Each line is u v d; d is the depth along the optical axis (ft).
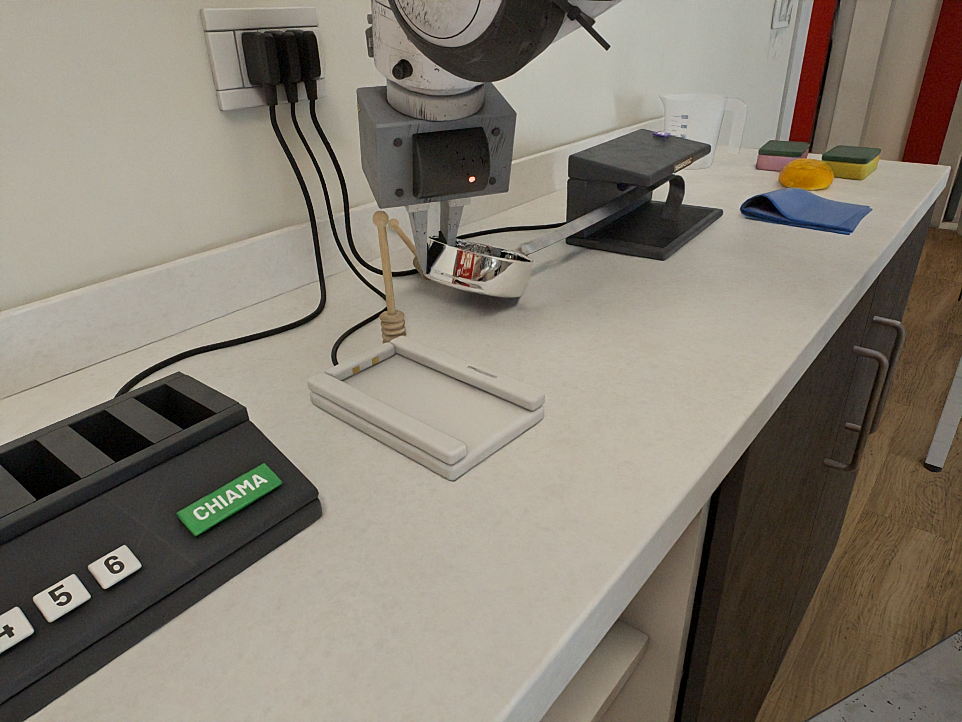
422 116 1.535
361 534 1.151
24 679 0.844
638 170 2.274
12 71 1.530
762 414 1.547
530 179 3.051
